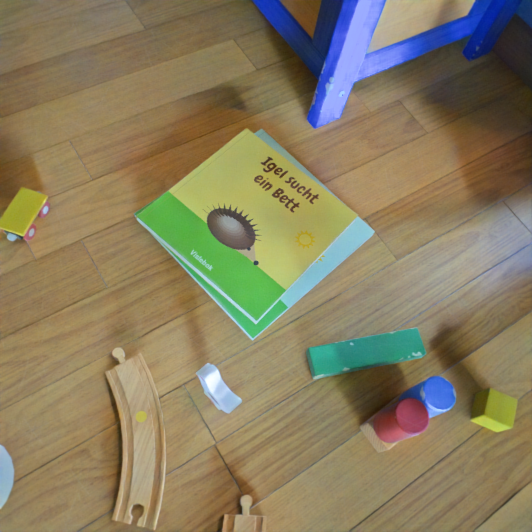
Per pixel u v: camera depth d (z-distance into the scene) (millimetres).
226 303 572
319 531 494
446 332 602
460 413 563
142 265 588
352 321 592
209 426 522
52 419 506
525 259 661
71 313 554
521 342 609
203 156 664
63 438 500
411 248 645
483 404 542
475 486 531
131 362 528
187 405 528
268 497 501
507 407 538
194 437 516
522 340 611
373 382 565
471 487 530
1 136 637
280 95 726
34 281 563
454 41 824
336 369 548
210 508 491
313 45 672
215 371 486
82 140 650
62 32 723
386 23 644
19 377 519
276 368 557
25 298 554
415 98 758
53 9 740
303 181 640
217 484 500
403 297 614
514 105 779
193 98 703
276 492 504
